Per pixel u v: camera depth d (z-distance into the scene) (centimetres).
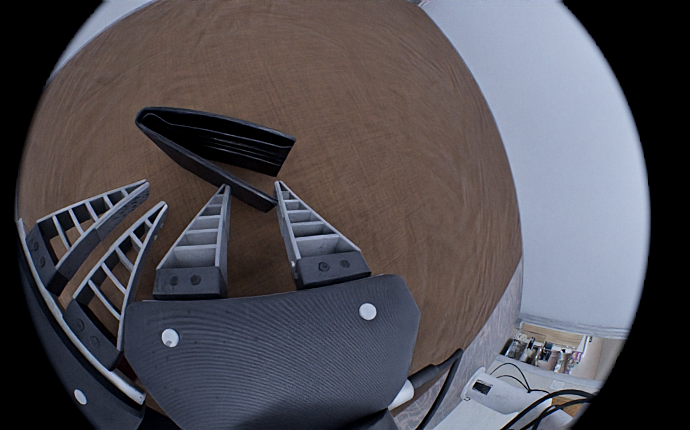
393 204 23.2
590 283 20.4
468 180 30.4
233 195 16.1
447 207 27.4
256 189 9.8
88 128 8.4
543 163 32.4
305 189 19.2
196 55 14.0
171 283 5.5
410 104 25.4
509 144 40.8
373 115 22.6
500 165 38.5
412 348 5.2
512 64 25.8
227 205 10.1
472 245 30.5
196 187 15.2
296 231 9.9
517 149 38.9
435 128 27.3
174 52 12.7
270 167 15.2
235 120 9.3
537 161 34.1
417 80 26.8
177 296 5.4
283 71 18.3
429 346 26.3
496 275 36.0
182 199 14.7
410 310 6.2
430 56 29.8
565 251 31.0
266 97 17.7
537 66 19.2
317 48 19.9
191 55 13.8
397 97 24.5
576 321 24.0
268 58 17.6
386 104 23.5
